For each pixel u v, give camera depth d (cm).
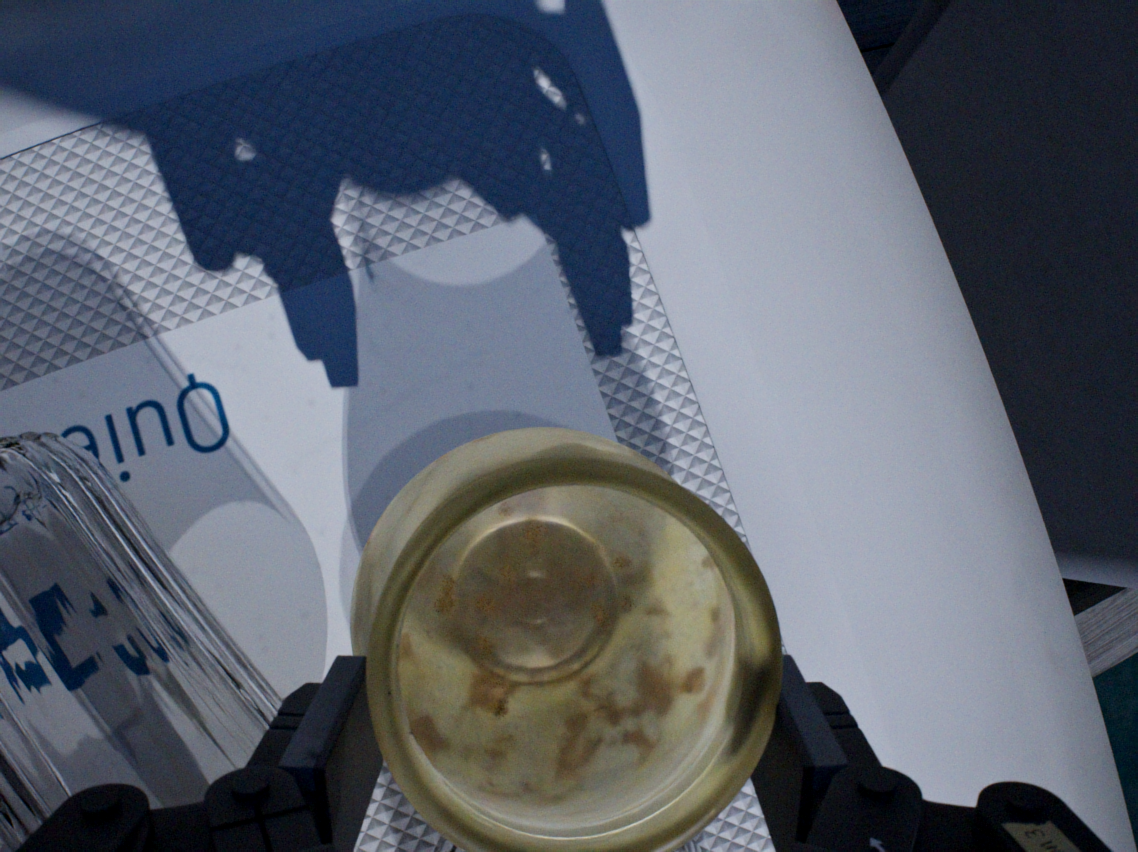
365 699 13.8
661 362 23.4
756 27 25.9
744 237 24.4
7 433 21.0
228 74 23.1
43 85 22.6
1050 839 9.2
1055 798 10.1
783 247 24.7
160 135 22.5
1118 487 45.7
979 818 10.0
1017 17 40.9
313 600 21.5
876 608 23.6
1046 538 29.9
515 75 23.9
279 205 22.7
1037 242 46.2
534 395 22.8
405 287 22.7
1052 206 43.9
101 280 21.9
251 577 21.4
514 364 22.8
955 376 27.7
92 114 22.5
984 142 47.6
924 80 51.1
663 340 23.5
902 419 24.8
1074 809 25.2
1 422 21.0
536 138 23.8
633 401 23.2
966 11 44.7
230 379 21.9
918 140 54.2
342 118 23.2
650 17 25.0
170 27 23.3
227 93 22.9
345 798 12.3
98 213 22.1
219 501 21.5
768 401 23.7
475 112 23.6
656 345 23.4
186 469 21.5
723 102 25.1
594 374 23.1
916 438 24.9
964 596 24.4
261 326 22.2
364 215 22.9
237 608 21.2
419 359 22.6
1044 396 50.2
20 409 21.1
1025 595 26.7
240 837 9.5
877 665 23.3
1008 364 53.0
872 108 30.4
